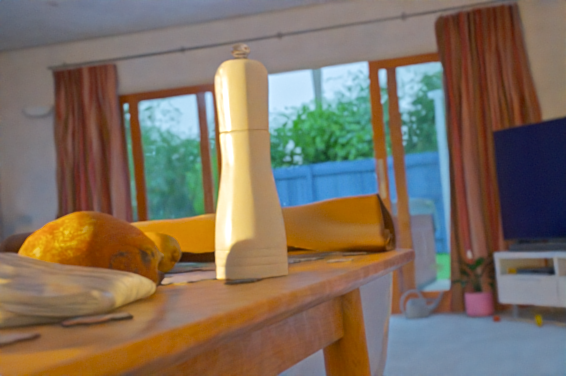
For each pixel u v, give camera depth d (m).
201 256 1.199
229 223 0.752
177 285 0.754
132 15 7.771
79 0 7.459
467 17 7.213
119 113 8.096
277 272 0.753
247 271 0.745
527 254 6.482
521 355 5.011
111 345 0.364
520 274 6.617
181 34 7.997
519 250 6.574
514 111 7.033
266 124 0.767
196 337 0.433
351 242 1.117
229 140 0.760
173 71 8.016
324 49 7.615
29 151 8.428
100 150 8.075
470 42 7.228
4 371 0.317
